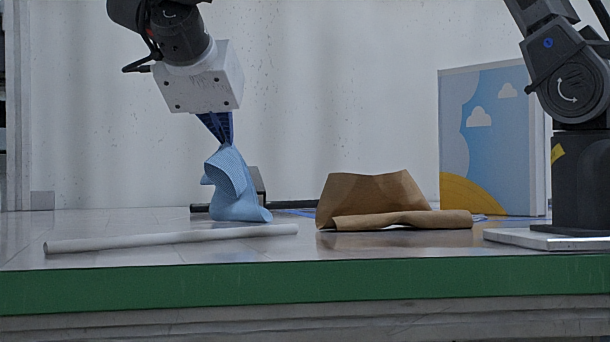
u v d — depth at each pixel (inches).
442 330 29.98
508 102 53.97
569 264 30.33
